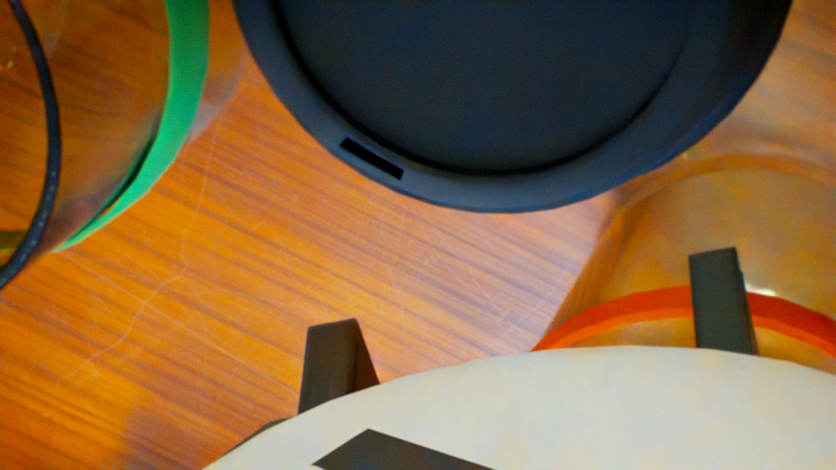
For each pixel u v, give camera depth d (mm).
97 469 422
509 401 146
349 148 253
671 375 147
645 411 144
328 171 374
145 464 419
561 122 241
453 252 377
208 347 400
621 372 148
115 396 411
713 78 234
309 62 244
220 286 392
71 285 400
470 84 241
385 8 239
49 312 404
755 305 296
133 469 420
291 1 241
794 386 149
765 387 147
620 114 239
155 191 384
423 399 149
